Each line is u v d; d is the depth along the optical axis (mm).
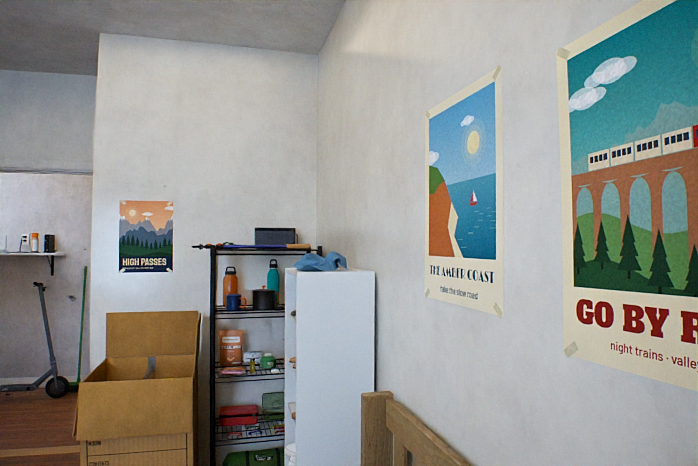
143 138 2683
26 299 4657
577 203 780
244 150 2844
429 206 1348
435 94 1319
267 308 2541
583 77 766
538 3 880
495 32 1025
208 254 2766
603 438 712
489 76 1047
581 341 765
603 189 725
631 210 672
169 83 2732
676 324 597
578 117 778
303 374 1681
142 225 2666
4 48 2790
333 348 1715
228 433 2469
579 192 776
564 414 799
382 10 1770
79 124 3274
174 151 2729
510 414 953
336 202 2441
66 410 4024
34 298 4679
